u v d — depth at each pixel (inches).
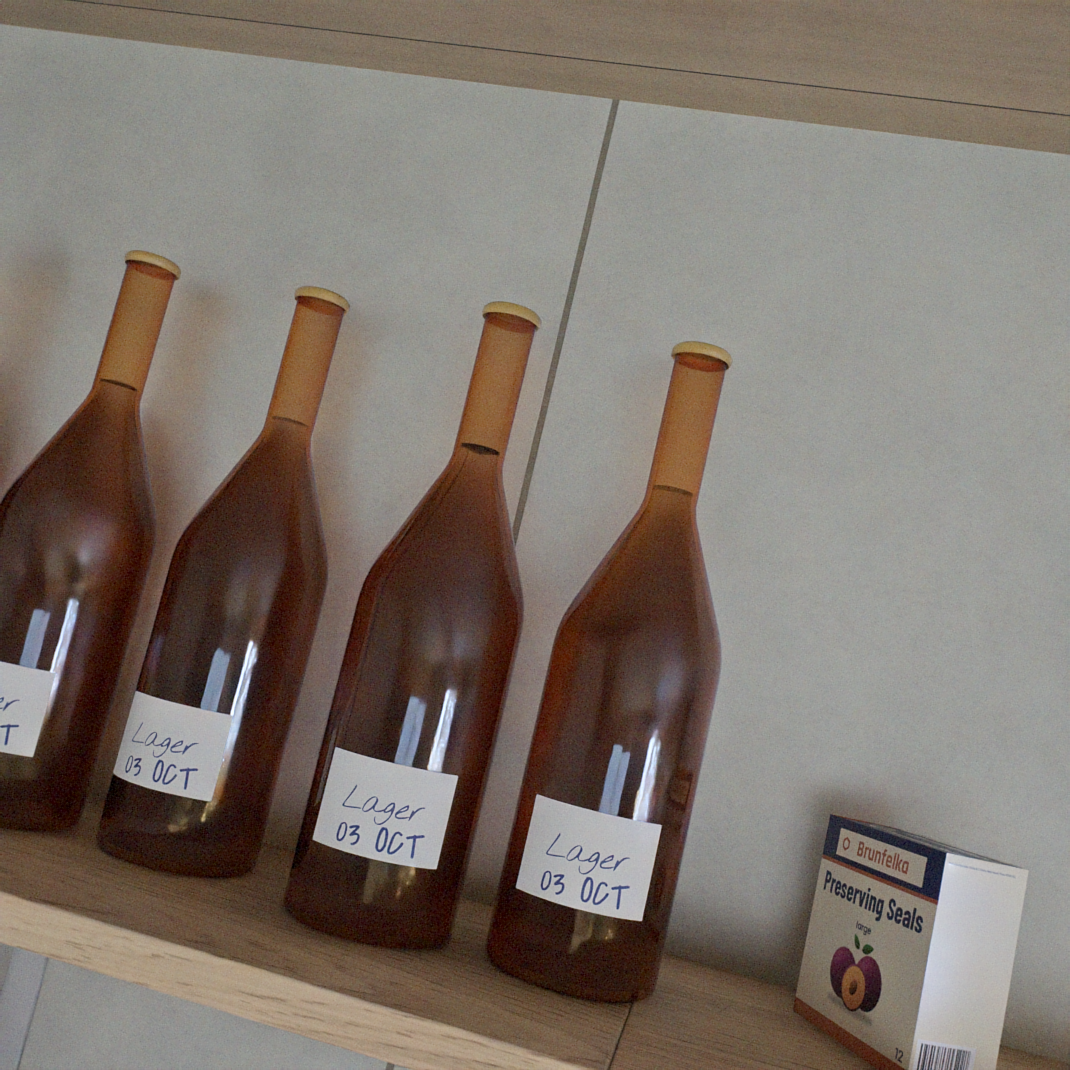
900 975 18.18
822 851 23.14
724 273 25.53
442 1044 15.38
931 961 17.69
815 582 24.06
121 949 16.36
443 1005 16.26
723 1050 17.24
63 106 29.26
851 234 25.19
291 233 27.54
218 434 26.98
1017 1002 22.08
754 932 23.10
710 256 25.66
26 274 28.61
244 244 27.71
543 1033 16.03
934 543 23.78
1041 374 23.99
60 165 28.98
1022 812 22.63
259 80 28.41
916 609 23.62
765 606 24.15
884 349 24.64
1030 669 23.05
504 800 24.40
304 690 25.56
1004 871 18.15
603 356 25.69
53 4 27.89
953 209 24.90
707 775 23.78
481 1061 15.26
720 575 24.42
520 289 26.30
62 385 27.91
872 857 19.67
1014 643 23.19
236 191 27.99
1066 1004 21.93
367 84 27.87
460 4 23.38
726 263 25.56
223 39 27.92
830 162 25.55
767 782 23.55
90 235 28.49
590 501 25.18
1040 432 23.80
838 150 25.56
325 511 26.20
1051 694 22.91
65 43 29.58
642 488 25.03
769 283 25.32
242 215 27.85
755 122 26.01
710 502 24.72
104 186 28.66
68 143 29.05
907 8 19.99
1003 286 24.43
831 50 22.11
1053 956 22.11
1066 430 23.71
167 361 27.53
